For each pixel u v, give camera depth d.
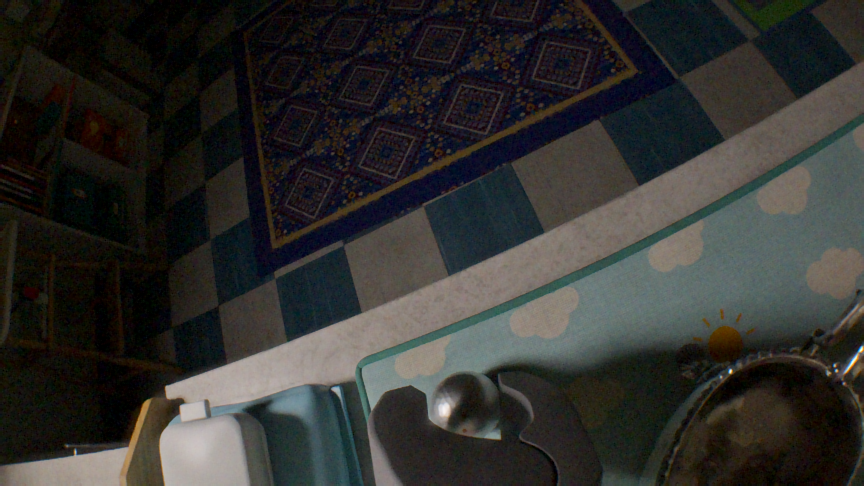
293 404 0.306
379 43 1.631
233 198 1.792
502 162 1.234
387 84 1.547
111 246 1.835
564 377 0.229
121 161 2.210
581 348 0.229
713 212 0.208
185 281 1.803
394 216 1.374
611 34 1.151
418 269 1.280
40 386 1.531
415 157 1.395
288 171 1.668
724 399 0.159
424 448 0.137
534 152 1.195
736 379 0.154
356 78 1.635
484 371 0.256
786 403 0.135
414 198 1.352
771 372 0.139
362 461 0.310
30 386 1.489
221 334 1.606
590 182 1.085
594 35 1.181
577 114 1.149
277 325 1.483
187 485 0.287
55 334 1.710
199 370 1.613
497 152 1.251
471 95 1.354
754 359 0.121
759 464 0.139
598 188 1.069
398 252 1.330
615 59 1.126
